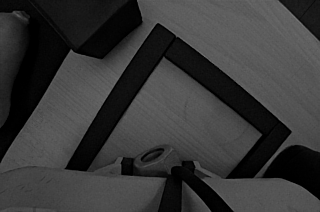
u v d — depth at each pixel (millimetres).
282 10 136
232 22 139
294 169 132
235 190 95
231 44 142
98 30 95
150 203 81
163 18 140
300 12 922
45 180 89
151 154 155
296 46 141
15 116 158
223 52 144
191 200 85
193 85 150
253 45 142
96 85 151
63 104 155
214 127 156
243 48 143
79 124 158
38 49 145
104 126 149
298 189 96
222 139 159
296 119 154
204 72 139
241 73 147
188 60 137
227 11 137
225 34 141
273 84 148
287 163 142
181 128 157
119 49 145
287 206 81
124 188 92
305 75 146
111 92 143
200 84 149
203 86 150
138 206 78
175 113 155
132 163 151
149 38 135
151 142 160
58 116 157
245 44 142
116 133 159
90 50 111
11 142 163
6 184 81
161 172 127
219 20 139
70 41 95
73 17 92
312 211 78
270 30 139
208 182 103
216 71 138
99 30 95
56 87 152
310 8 917
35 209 69
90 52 114
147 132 158
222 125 156
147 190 92
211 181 104
